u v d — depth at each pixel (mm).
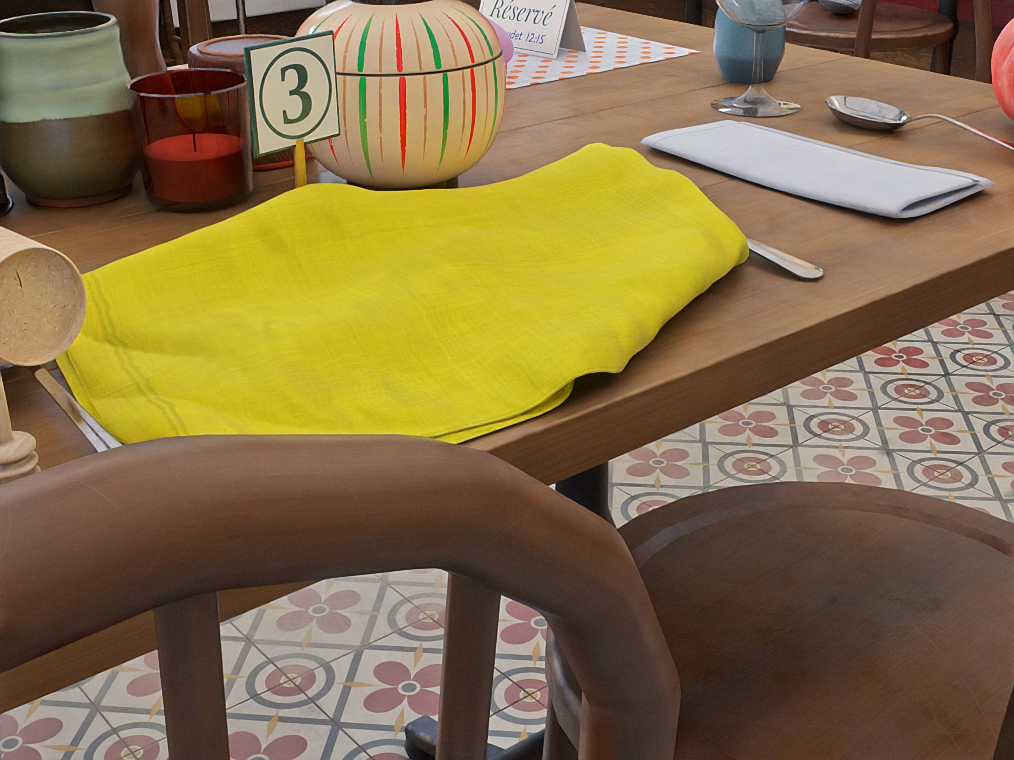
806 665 835
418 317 562
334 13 700
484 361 541
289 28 4441
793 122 913
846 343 618
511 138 882
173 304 597
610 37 1183
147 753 1441
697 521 992
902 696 806
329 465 224
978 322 2490
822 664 836
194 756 232
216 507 203
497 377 530
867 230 708
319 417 504
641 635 319
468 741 290
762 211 739
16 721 1490
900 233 703
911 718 788
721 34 1009
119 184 767
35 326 519
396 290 582
